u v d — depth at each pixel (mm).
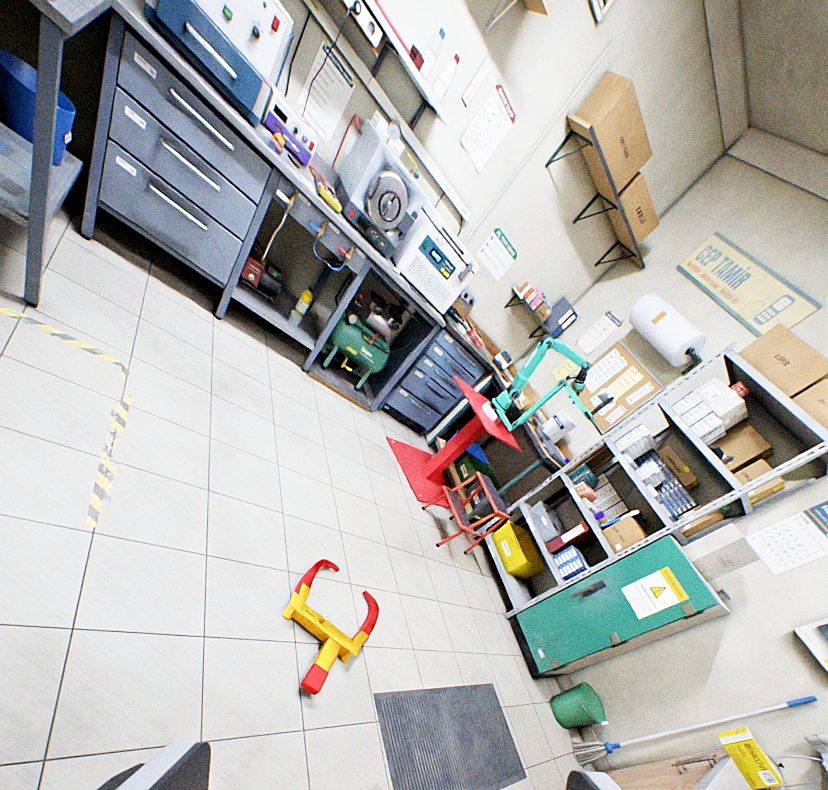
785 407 1937
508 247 2801
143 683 1054
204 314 2175
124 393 1515
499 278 2969
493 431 2536
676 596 1996
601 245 2938
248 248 1991
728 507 2139
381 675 1667
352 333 2594
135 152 1629
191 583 1297
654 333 2532
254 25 1473
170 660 1130
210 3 1413
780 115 2220
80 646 1002
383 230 2123
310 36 1838
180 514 1405
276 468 1907
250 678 1266
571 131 2335
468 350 2897
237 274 2074
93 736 928
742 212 2474
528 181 2502
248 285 2319
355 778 1335
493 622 2619
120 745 953
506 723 2108
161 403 1618
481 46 1983
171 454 1517
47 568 1041
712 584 2243
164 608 1195
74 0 1046
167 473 1459
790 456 2092
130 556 1206
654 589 2076
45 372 1334
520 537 3181
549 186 2551
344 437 2541
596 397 2972
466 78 2064
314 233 2005
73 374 1404
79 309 1580
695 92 2323
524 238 2777
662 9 2018
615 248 2980
